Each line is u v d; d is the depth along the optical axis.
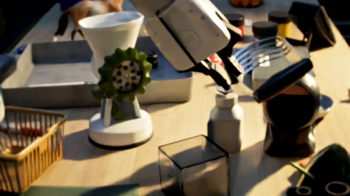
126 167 0.990
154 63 1.394
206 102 1.219
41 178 0.966
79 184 0.945
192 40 0.868
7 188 0.900
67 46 1.472
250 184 0.923
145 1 0.827
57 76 1.386
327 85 1.271
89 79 1.358
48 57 1.480
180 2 0.835
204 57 0.883
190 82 1.201
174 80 1.195
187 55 0.881
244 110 1.175
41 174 0.951
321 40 1.498
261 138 1.063
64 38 1.673
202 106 1.202
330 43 1.495
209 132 1.018
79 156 1.032
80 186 0.934
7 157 0.859
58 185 0.944
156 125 1.132
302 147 0.987
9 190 0.922
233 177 0.945
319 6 1.404
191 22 0.849
